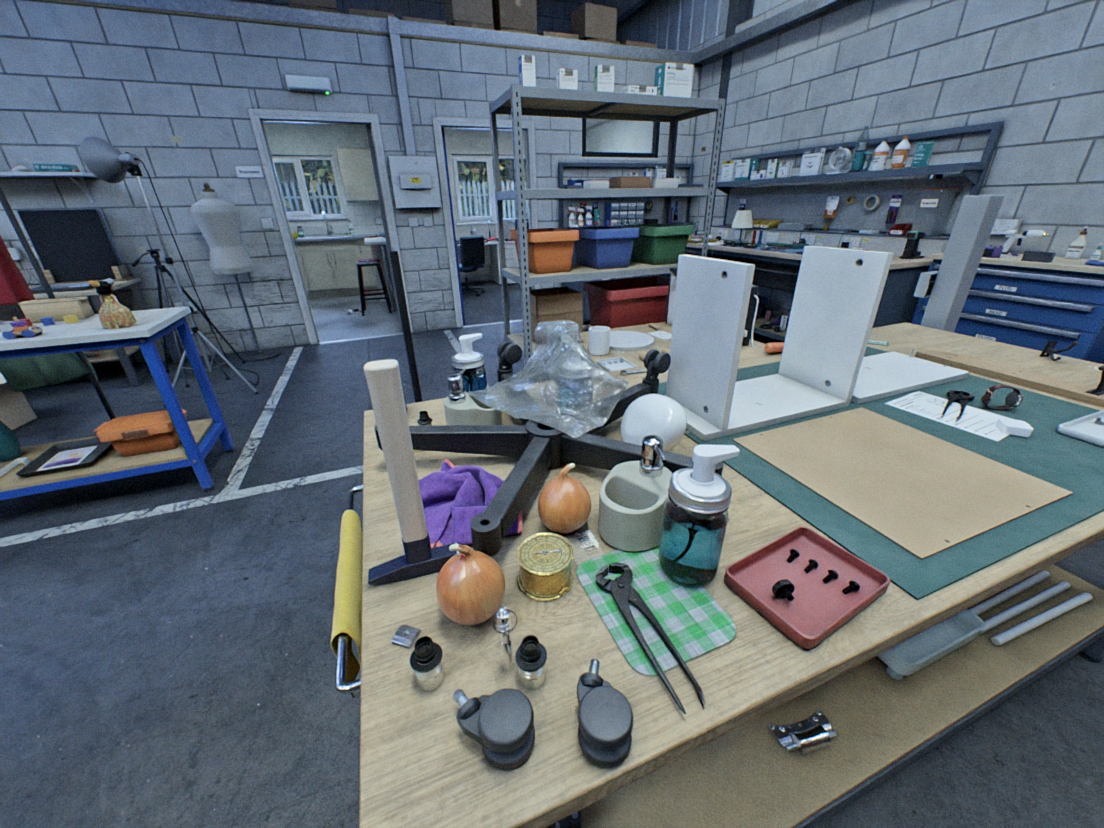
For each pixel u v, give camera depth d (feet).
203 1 11.199
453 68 13.659
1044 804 3.357
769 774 2.965
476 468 2.406
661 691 1.456
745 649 1.586
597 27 16.322
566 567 1.774
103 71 11.036
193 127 12.025
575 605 1.775
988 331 8.848
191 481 7.620
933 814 3.316
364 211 23.428
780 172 13.235
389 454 1.657
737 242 13.540
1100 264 7.428
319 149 21.715
